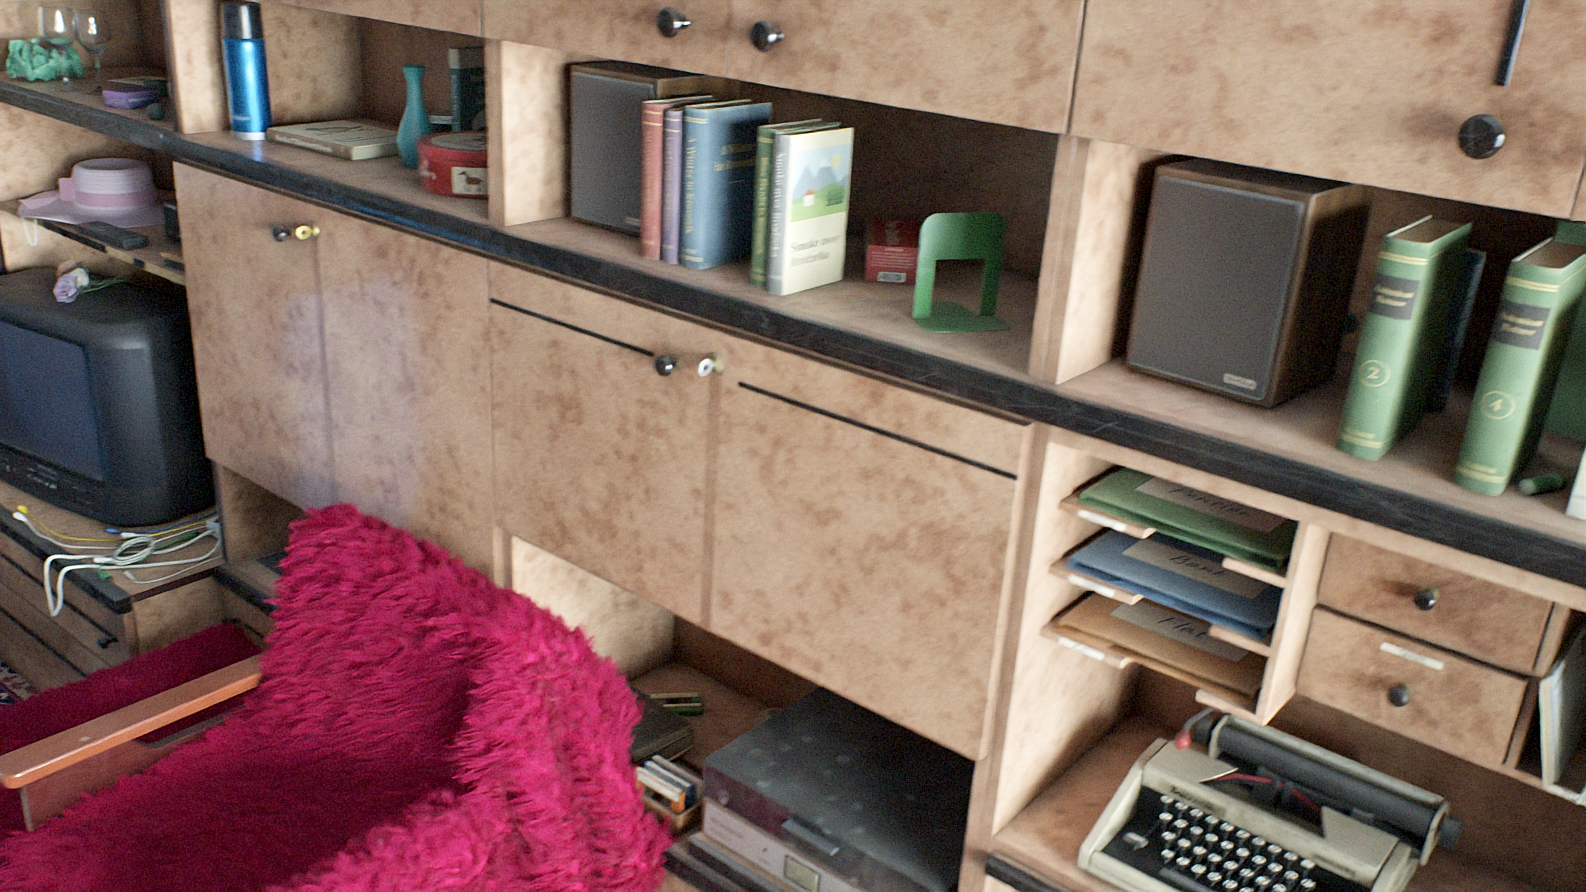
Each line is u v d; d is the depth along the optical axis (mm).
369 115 2718
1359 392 1266
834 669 1725
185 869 1930
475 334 2022
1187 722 1643
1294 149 1192
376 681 2059
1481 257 1355
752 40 1504
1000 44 1347
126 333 2769
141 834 1994
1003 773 1623
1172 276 1415
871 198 1986
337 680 2112
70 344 2804
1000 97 1362
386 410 2231
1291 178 1384
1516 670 1343
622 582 1954
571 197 2024
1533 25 1052
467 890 1858
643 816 2007
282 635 2207
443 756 2004
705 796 1996
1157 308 1435
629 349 1812
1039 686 1633
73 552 2801
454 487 2164
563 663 1936
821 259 1728
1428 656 1383
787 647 1770
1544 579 1172
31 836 1979
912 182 1933
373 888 1733
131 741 2087
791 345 1614
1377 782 1602
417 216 2014
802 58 1506
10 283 2996
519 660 1872
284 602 2190
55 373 2853
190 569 2763
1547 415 1381
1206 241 1380
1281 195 1324
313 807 2066
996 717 1602
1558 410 1372
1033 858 1622
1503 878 1636
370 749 2062
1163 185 1396
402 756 2034
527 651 1896
